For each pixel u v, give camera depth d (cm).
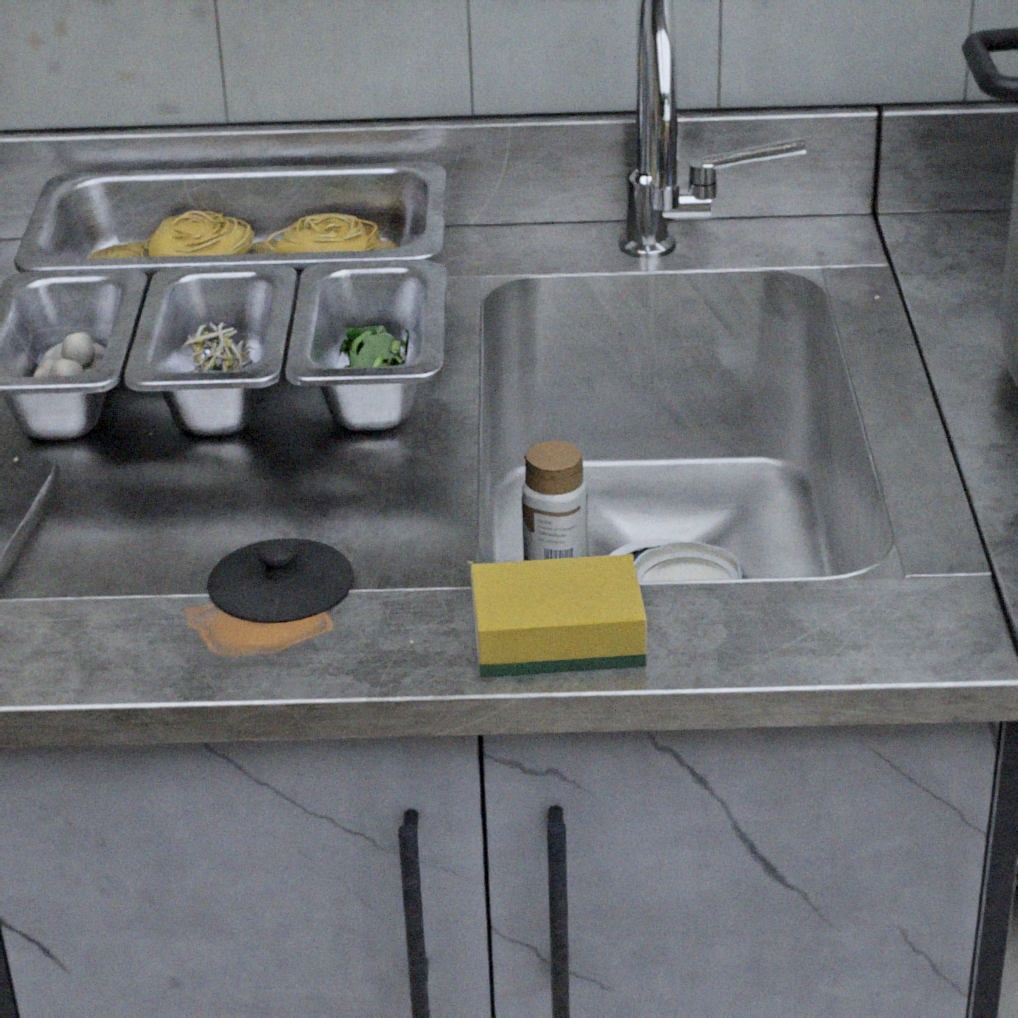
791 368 180.6
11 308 161.4
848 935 147.9
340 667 134.2
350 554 144.5
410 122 181.2
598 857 144.1
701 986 150.3
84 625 138.7
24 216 184.6
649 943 148.2
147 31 177.5
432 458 154.2
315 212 181.1
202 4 176.3
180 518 148.7
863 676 131.9
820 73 179.6
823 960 149.1
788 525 178.0
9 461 155.6
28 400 154.1
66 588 142.2
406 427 157.9
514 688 131.9
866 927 147.5
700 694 131.3
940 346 165.5
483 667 132.5
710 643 135.1
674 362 181.4
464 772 140.2
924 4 176.5
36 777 140.4
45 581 142.9
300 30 177.5
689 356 181.1
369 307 165.7
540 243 182.1
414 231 179.6
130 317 159.5
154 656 135.7
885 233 181.8
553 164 182.3
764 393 182.9
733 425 184.6
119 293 164.2
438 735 133.0
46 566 144.4
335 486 151.5
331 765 139.9
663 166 154.9
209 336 160.0
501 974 149.7
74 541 146.8
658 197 156.0
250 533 146.9
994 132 180.9
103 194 180.5
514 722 132.4
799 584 140.1
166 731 132.7
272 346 155.1
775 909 146.6
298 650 135.8
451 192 183.6
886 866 144.6
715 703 131.7
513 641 131.7
